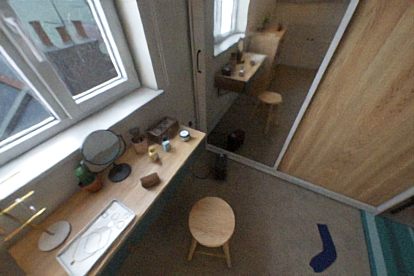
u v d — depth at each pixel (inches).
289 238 50.85
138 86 43.94
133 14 31.98
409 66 30.97
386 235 50.75
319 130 47.10
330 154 50.16
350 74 35.89
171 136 42.47
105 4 30.27
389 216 55.05
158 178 31.28
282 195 61.21
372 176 48.12
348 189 55.03
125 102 38.77
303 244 49.61
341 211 56.54
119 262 26.58
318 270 44.94
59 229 25.99
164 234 52.31
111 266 25.02
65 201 30.01
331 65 36.50
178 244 50.21
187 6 42.52
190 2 40.96
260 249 48.88
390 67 32.26
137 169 34.97
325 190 59.11
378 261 46.08
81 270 22.46
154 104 43.14
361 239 50.29
